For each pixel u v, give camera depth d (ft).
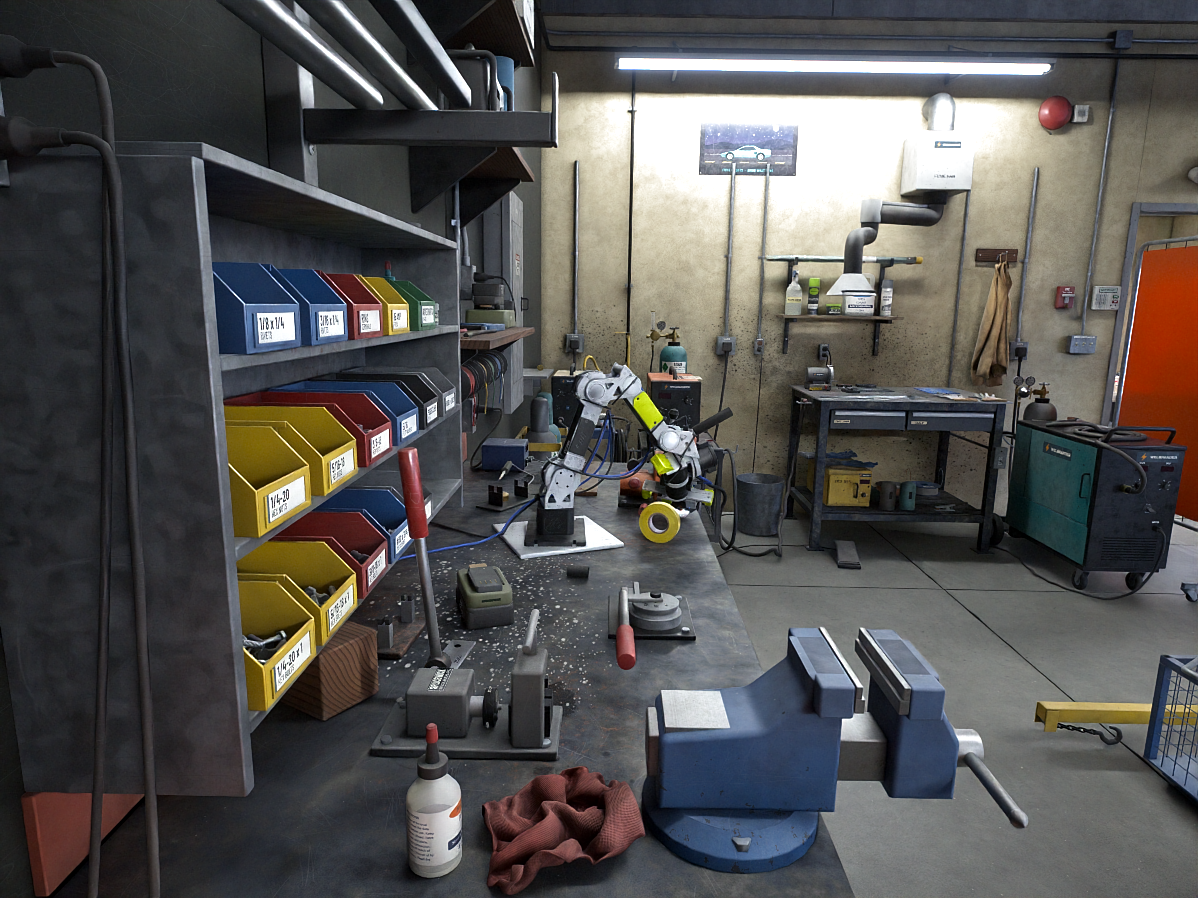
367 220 3.030
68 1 2.137
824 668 2.301
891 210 14.775
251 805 2.486
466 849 2.302
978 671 9.746
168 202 1.727
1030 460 13.874
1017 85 15.330
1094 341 16.123
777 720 2.290
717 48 15.088
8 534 1.886
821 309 16.241
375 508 3.565
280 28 2.435
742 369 16.511
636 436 16.829
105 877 2.167
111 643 1.940
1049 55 15.032
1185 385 13.155
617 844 2.184
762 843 2.246
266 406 2.748
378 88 4.927
